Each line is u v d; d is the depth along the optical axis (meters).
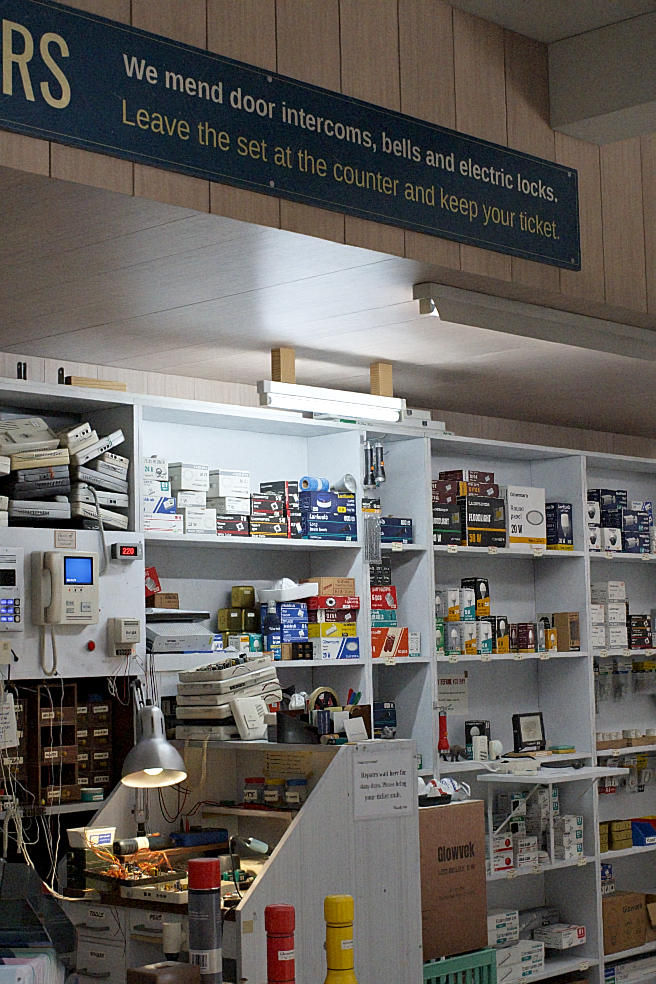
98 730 4.892
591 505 6.663
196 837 4.831
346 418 5.759
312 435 5.775
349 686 5.630
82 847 4.564
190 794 4.962
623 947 6.560
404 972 4.547
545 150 4.265
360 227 3.728
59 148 3.132
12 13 3.052
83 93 3.158
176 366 5.249
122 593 4.864
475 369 5.441
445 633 5.969
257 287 4.130
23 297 4.180
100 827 4.681
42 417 5.004
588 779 6.481
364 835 4.475
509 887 6.433
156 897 4.308
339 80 3.716
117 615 4.844
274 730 4.692
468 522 6.093
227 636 5.373
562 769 6.137
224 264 3.873
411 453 5.935
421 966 4.599
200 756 5.002
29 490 4.680
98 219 3.445
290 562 5.712
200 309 4.378
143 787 4.629
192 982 2.587
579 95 4.227
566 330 4.492
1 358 4.921
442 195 3.916
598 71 4.192
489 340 4.929
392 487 5.986
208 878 2.670
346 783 4.441
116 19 3.258
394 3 3.875
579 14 4.109
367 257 3.838
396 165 3.803
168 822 4.865
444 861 5.031
